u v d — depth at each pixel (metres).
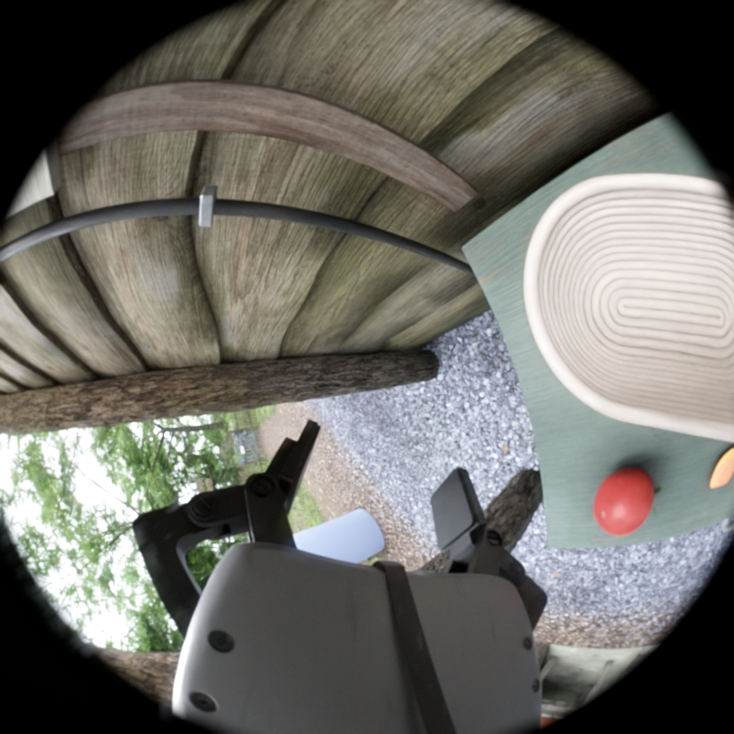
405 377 0.951
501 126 0.133
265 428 6.238
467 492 0.098
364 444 1.705
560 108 0.079
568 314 0.145
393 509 1.470
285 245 0.275
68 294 0.122
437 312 0.686
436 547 1.140
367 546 1.528
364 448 1.708
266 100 0.075
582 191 0.078
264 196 0.191
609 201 0.073
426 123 0.135
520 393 0.757
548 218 0.105
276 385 0.637
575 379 0.112
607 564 0.357
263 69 0.054
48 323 0.120
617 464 0.129
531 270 0.126
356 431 1.778
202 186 0.147
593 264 0.129
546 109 0.089
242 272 0.300
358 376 0.807
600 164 0.087
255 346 0.560
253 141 0.124
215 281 0.296
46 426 0.182
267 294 0.371
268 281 0.339
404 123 0.135
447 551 0.089
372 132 0.129
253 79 0.061
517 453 0.786
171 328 0.345
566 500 0.171
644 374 0.094
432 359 1.050
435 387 1.108
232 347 0.530
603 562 0.379
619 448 0.129
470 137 0.156
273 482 0.070
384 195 0.240
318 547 1.383
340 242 0.311
